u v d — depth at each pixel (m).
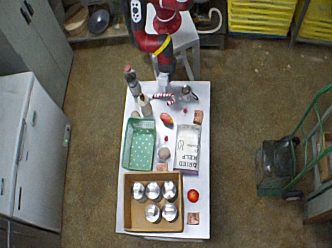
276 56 2.672
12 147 1.385
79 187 2.174
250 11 2.346
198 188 1.452
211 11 2.389
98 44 2.650
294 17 2.656
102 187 2.190
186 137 1.497
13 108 1.472
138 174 1.323
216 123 2.418
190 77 2.393
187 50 2.647
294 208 2.207
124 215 1.250
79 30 2.401
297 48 2.722
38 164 1.692
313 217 1.937
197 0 2.277
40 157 1.726
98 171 2.232
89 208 2.123
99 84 2.499
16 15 1.419
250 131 2.408
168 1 1.375
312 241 2.119
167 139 1.511
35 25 1.717
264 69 2.615
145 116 1.568
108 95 2.464
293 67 2.642
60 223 1.995
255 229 2.144
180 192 1.290
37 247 1.531
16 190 1.370
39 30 1.793
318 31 2.482
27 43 1.632
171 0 1.367
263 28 2.541
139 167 1.468
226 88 2.530
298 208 2.207
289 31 2.789
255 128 2.419
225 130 2.401
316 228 2.156
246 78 2.573
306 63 2.668
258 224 2.158
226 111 2.458
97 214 2.113
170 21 1.667
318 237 2.129
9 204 1.269
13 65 1.616
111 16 2.538
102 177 2.217
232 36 2.723
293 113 2.482
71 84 2.491
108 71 2.547
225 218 2.165
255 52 2.674
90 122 2.371
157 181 1.447
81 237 2.037
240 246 2.097
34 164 1.633
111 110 2.417
